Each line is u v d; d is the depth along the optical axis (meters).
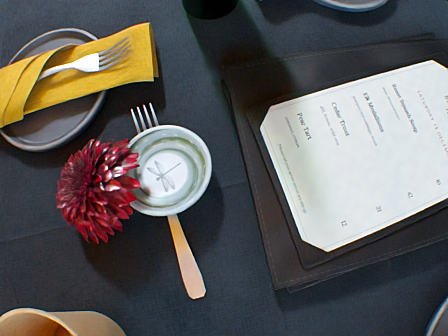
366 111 0.378
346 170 0.362
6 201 0.387
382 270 0.365
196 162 0.378
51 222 0.381
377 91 0.384
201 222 0.381
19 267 0.368
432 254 0.368
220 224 0.380
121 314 0.357
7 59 0.438
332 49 0.403
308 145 0.369
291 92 0.388
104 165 0.326
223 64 0.426
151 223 0.381
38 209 0.385
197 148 0.378
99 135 0.406
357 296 0.359
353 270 0.366
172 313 0.358
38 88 0.391
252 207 0.384
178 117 0.410
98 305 0.359
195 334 0.352
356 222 0.349
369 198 0.354
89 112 0.397
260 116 0.376
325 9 0.447
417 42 0.407
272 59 0.399
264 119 0.376
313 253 0.342
